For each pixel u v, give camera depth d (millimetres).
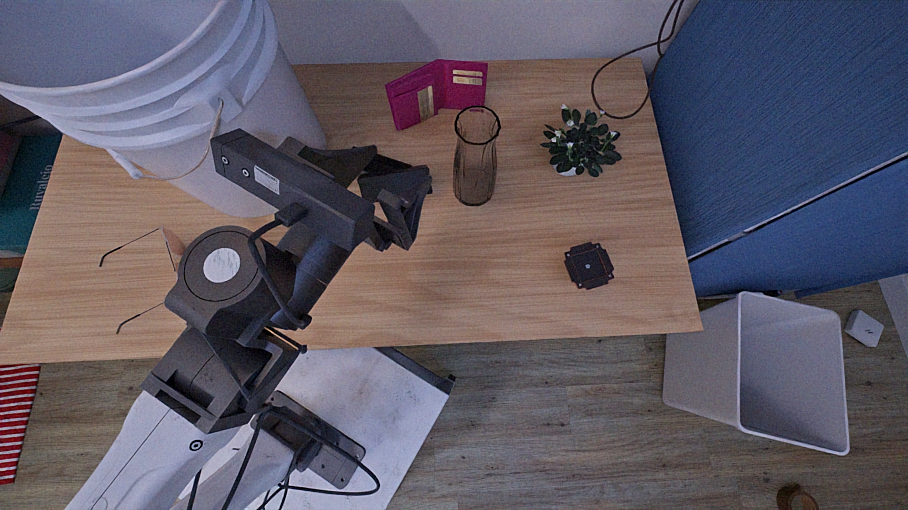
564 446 1280
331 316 665
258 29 466
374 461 659
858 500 1250
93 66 554
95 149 754
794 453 1288
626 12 774
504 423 1297
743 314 1155
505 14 765
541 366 1356
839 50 481
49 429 1262
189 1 586
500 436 1285
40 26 487
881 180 483
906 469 1281
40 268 680
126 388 1305
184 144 479
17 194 968
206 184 574
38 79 474
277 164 270
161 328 653
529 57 875
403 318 667
